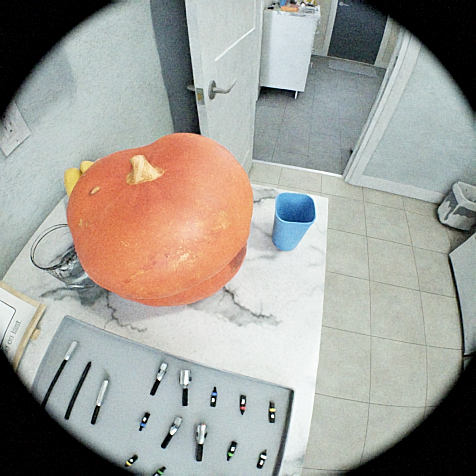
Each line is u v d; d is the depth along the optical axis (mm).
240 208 280
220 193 264
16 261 407
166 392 294
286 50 2266
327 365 1088
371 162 1633
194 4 521
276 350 331
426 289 1309
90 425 261
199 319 356
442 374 1021
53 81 397
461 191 1387
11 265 401
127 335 340
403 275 1366
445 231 1564
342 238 1523
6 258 389
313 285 390
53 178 468
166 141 287
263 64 2442
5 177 357
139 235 209
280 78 2524
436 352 1094
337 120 2402
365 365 1082
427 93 1149
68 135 478
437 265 1403
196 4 520
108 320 352
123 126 653
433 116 1239
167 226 214
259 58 2245
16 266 400
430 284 1327
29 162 402
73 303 365
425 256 1443
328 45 3589
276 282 393
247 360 323
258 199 503
